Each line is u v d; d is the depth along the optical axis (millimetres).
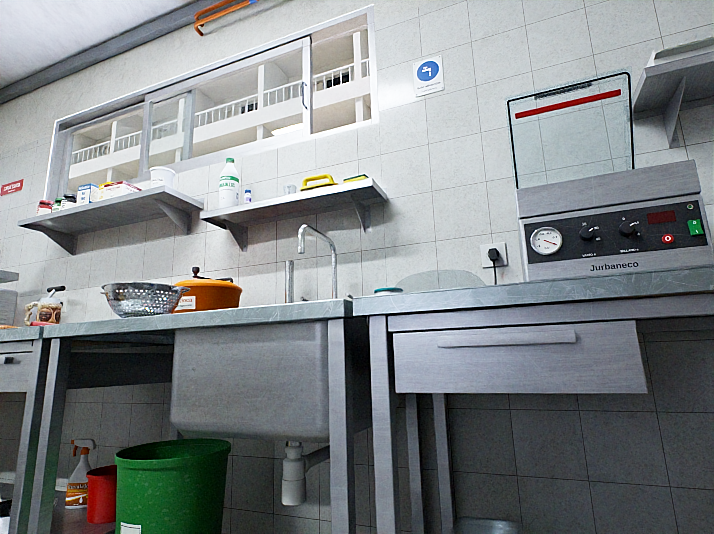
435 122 1655
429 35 1741
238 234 1889
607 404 1258
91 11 2365
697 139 1298
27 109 2870
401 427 1482
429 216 1591
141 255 2160
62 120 2688
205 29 2304
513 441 1337
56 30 2491
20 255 2574
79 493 1738
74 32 2509
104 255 2272
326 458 1344
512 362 777
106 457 1992
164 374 1781
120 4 2325
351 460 868
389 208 1662
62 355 1264
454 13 1715
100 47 2585
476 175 1550
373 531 1452
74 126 2709
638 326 1203
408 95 1726
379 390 855
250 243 1899
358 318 1075
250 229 1915
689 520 1136
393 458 826
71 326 1223
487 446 1364
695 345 1203
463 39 1677
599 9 1490
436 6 1755
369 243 1667
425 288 1544
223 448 1481
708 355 1187
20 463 1233
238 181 1866
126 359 1620
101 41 2584
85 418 2094
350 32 2011
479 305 786
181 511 1217
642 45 1412
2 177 2825
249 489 1667
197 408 1053
